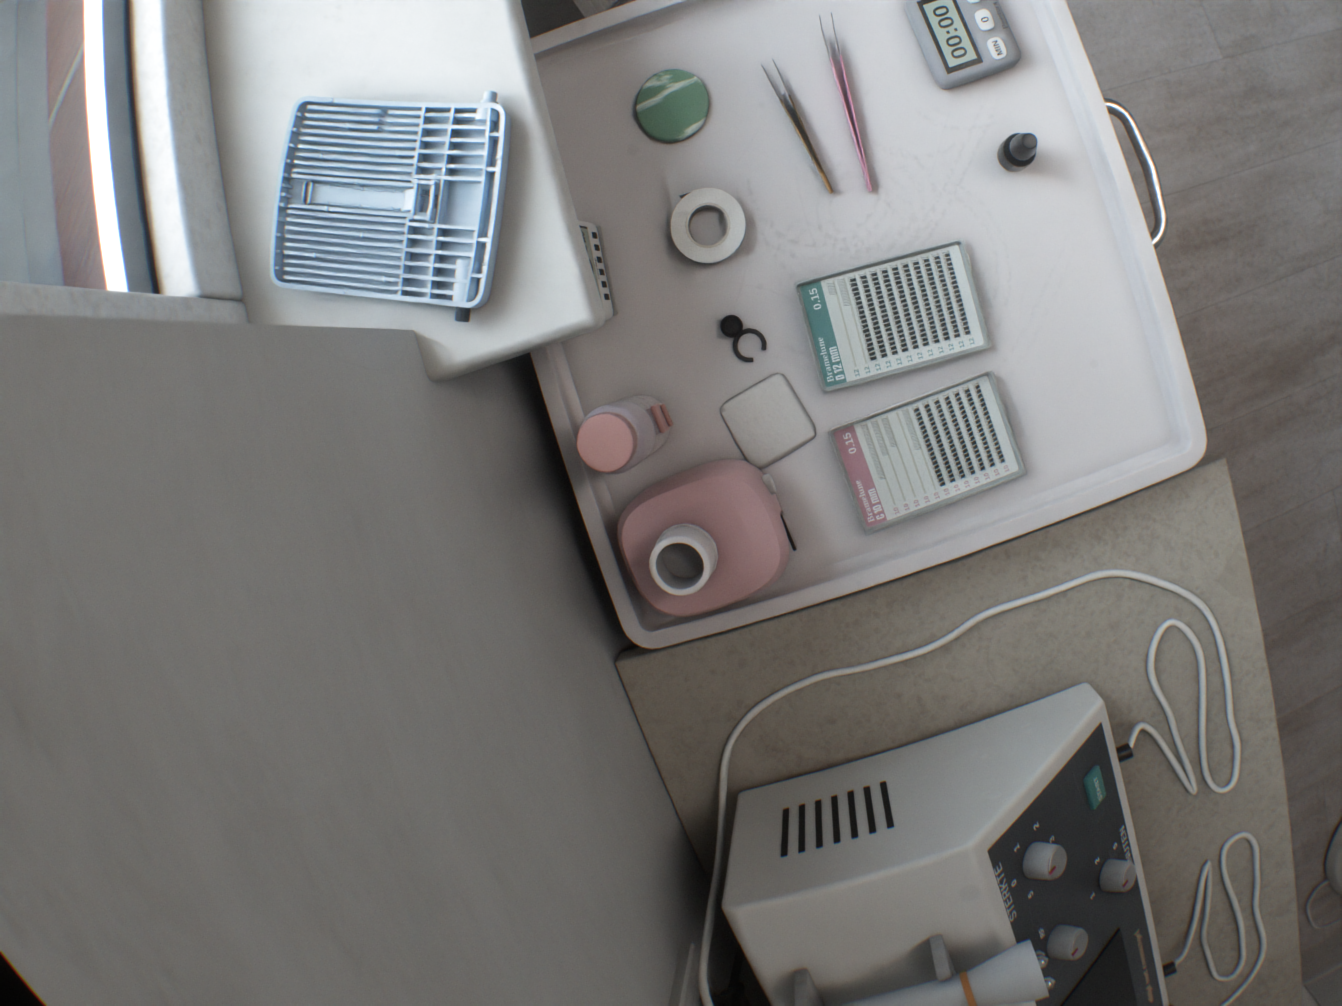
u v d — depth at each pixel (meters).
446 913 0.271
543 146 0.465
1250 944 0.595
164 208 0.411
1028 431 0.598
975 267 0.601
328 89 0.464
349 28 0.465
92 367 0.200
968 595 0.606
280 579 0.267
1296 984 0.593
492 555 0.467
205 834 0.175
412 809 0.287
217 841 0.178
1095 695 0.563
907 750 0.579
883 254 0.601
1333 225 1.424
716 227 0.601
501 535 0.491
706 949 0.443
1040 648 0.605
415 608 0.359
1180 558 0.608
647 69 0.604
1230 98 1.429
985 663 0.604
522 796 0.383
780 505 0.580
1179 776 0.597
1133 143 0.665
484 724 0.378
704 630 0.574
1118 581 0.607
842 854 0.463
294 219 0.441
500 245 0.462
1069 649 0.605
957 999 0.379
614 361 0.597
